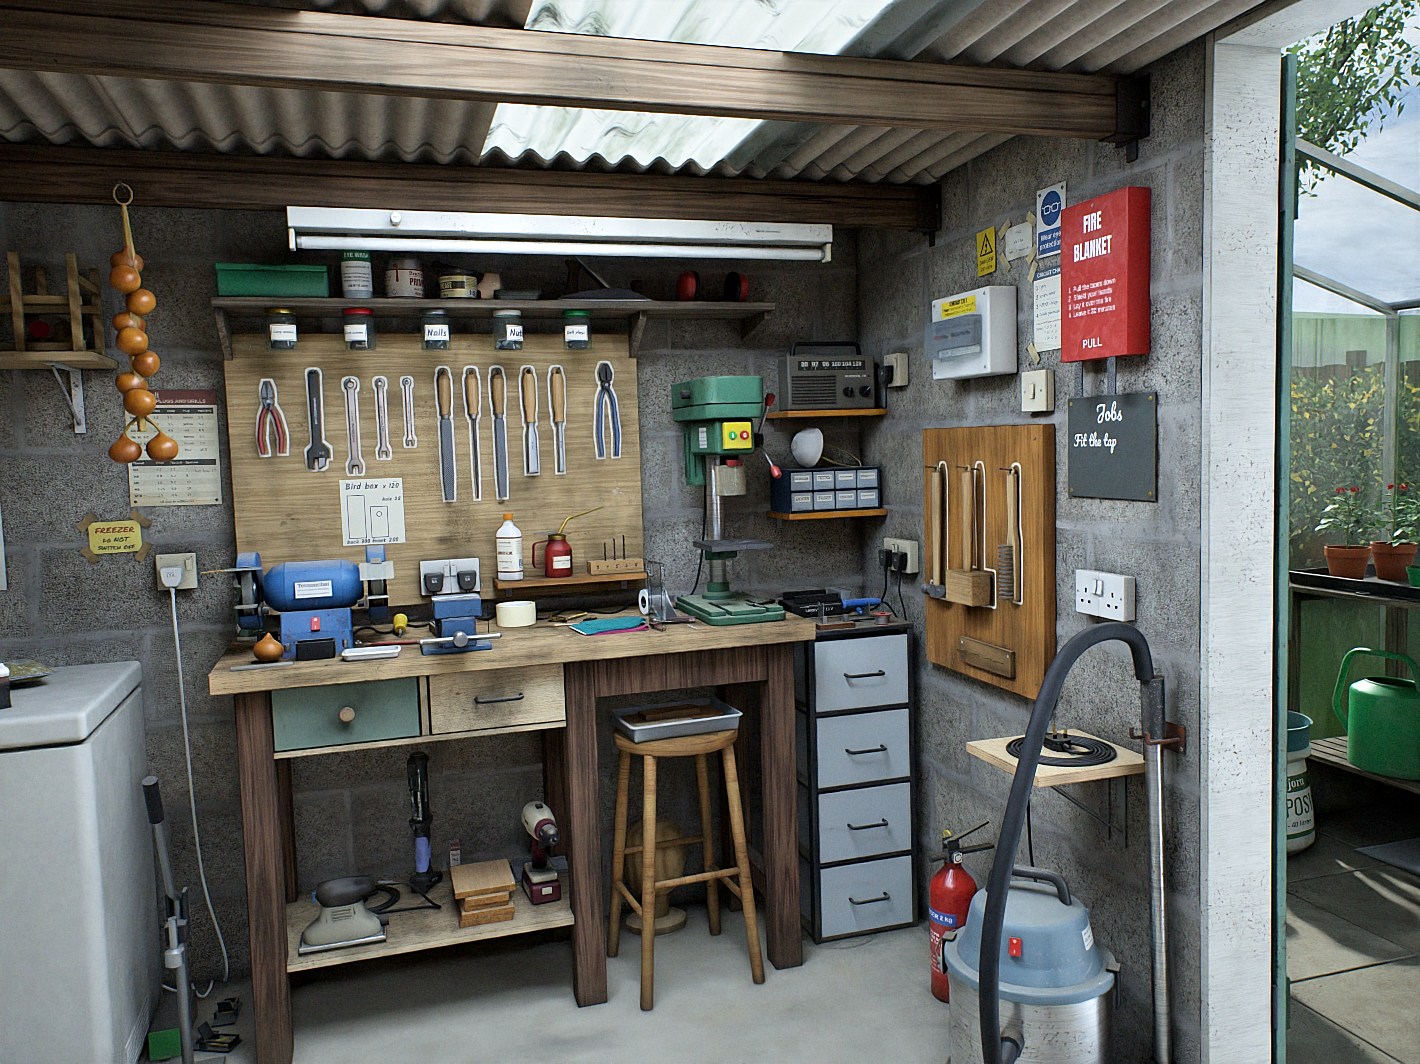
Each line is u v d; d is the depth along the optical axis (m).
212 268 2.663
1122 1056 2.214
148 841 2.574
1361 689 3.388
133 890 2.400
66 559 2.610
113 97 1.934
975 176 2.547
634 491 2.960
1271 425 1.923
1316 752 3.573
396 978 2.759
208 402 2.677
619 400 2.930
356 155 2.353
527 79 1.668
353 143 2.274
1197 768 1.960
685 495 3.067
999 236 2.457
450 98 1.672
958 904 2.522
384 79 1.607
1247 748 1.956
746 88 1.774
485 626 2.734
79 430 2.594
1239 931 1.979
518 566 2.797
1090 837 2.266
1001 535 2.465
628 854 2.941
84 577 2.625
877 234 3.036
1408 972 2.648
